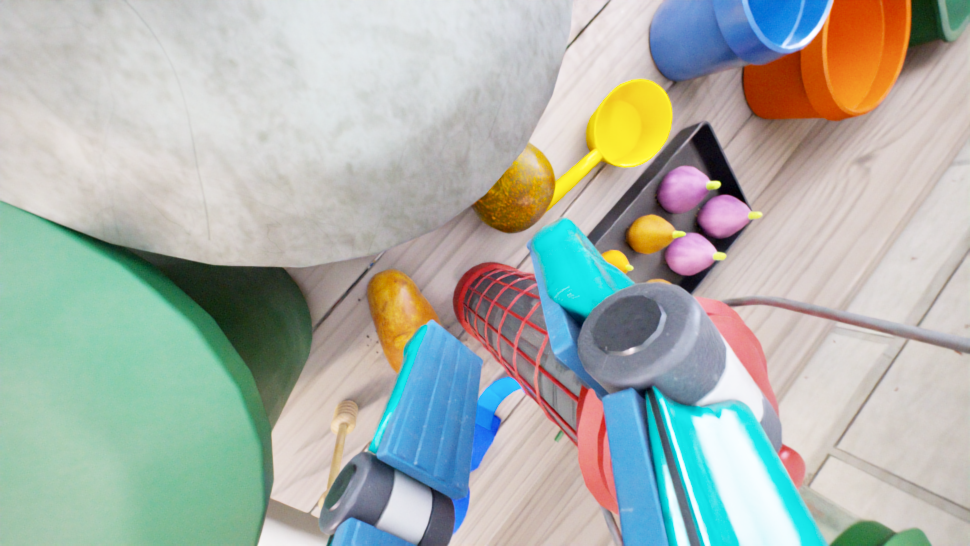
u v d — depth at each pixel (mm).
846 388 261
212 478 92
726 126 377
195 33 64
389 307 234
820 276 297
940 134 303
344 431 250
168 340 85
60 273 75
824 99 309
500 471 355
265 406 144
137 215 77
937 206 298
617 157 323
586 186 332
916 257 284
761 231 376
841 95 358
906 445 220
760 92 356
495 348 203
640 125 312
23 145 66
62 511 74
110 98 65
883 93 331
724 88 366
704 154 359
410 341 93
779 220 369
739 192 365
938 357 236
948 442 209
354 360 281
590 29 299
